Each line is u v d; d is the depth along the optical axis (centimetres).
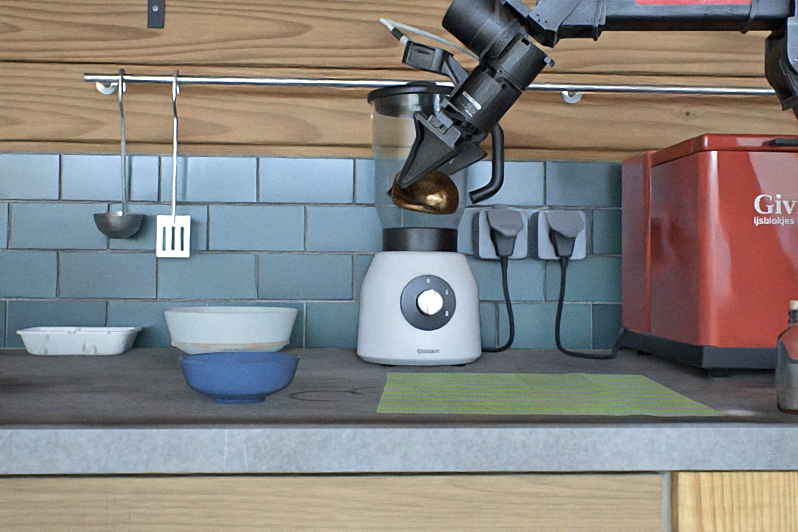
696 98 148.6
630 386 99.5
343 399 89.1
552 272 144.9
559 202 145.4
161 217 137.7
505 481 78.3
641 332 131.0
